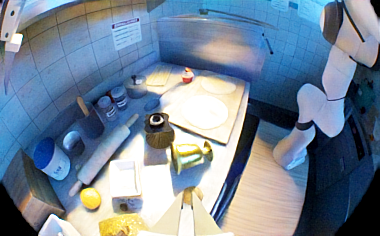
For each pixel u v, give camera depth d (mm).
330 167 585
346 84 167
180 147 336
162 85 713
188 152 326
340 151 531
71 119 463
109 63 637
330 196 330
